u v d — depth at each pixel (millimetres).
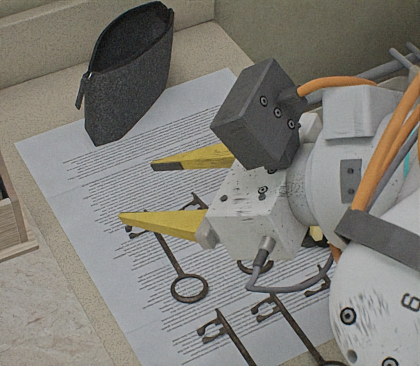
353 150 618
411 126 576
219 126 629
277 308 927
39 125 1123
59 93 1164
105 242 994
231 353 896
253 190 669
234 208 663
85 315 926
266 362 889
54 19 1136
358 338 464
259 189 667
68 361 889
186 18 1244
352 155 617
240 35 1346
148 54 1055
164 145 1098
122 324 920
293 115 654
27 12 1125
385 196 601
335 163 623
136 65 1045
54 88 1171
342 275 476
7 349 899
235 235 676
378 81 1589
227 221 667
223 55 1216
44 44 1154
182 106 1146
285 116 647
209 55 1216
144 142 1101
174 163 783
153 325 919
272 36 1381
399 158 542
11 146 1097
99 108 1050
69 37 1166
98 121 1064
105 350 898
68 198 1038
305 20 1394
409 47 1457
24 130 1117
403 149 549
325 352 897
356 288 469
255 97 629
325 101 627
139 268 969
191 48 1227
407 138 571
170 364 888
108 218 1018
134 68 1045
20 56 1148
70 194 1043
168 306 935
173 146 1097
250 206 657
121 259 977
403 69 1602
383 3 1459
